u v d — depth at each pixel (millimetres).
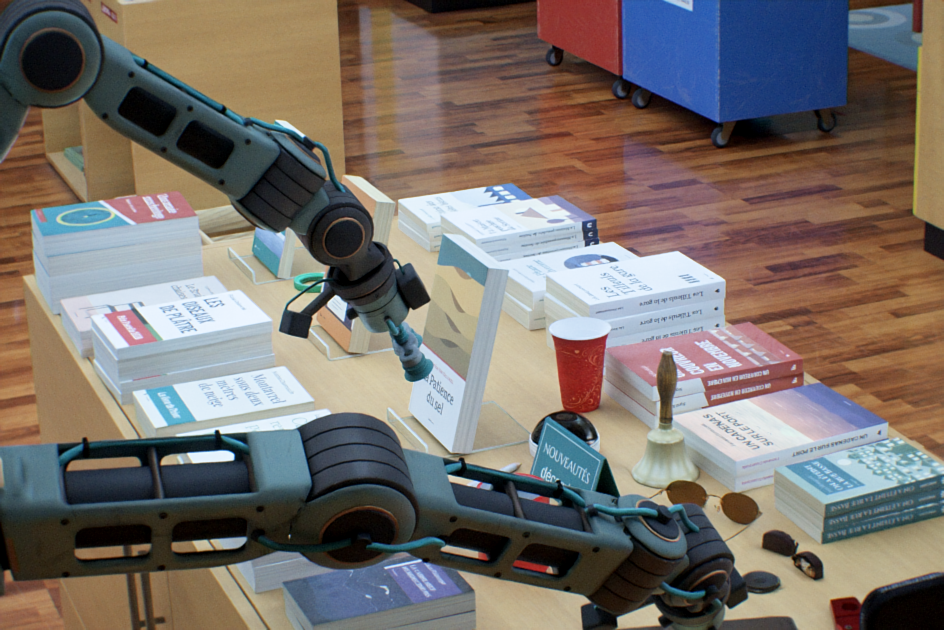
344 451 1497
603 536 1595
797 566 2233
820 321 5212
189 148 1903
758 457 2421
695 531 1686
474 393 2526
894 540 2293
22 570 1449
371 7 9083
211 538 1497
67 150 6703
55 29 1798
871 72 7704
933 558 2247
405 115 7273
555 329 2674
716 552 1678
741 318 5250
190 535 1486
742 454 2424
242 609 2191
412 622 2108
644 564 1615
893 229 5902
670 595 1691
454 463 1579
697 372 2623
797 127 6980
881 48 8054
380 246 2051
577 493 1633
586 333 2691
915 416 4619
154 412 2608
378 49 8282
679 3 6772
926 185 5643
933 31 5484
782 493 2355
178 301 2877
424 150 6832
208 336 2758
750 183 6371
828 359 4965
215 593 2278
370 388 2770
